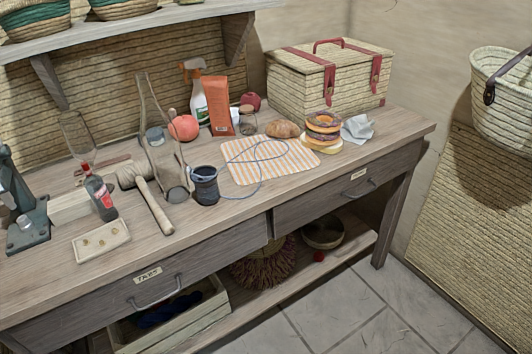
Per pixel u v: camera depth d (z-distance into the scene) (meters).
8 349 0.679
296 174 0.779
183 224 0.652
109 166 0.846
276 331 1.244
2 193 0.554
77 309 0.565
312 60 0.900
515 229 0.914
